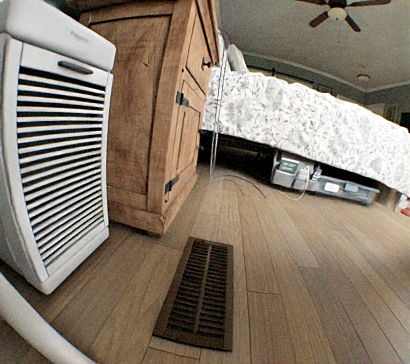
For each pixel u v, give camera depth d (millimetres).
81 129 293
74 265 285
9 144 138
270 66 4055
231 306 295
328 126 879
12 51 107
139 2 310
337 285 356
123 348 185
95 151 319
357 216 872
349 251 511
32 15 108
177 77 356
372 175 887
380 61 2199
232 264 416
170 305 279
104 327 208
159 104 377
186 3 300
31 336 100
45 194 236
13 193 153
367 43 1934
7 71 110
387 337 188
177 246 460
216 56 696
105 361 158
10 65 111
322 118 868
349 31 1885
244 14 2420
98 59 250
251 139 977
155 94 382
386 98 2955
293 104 878
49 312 192
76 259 291
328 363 173
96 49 235
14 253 191
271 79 889
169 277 351
